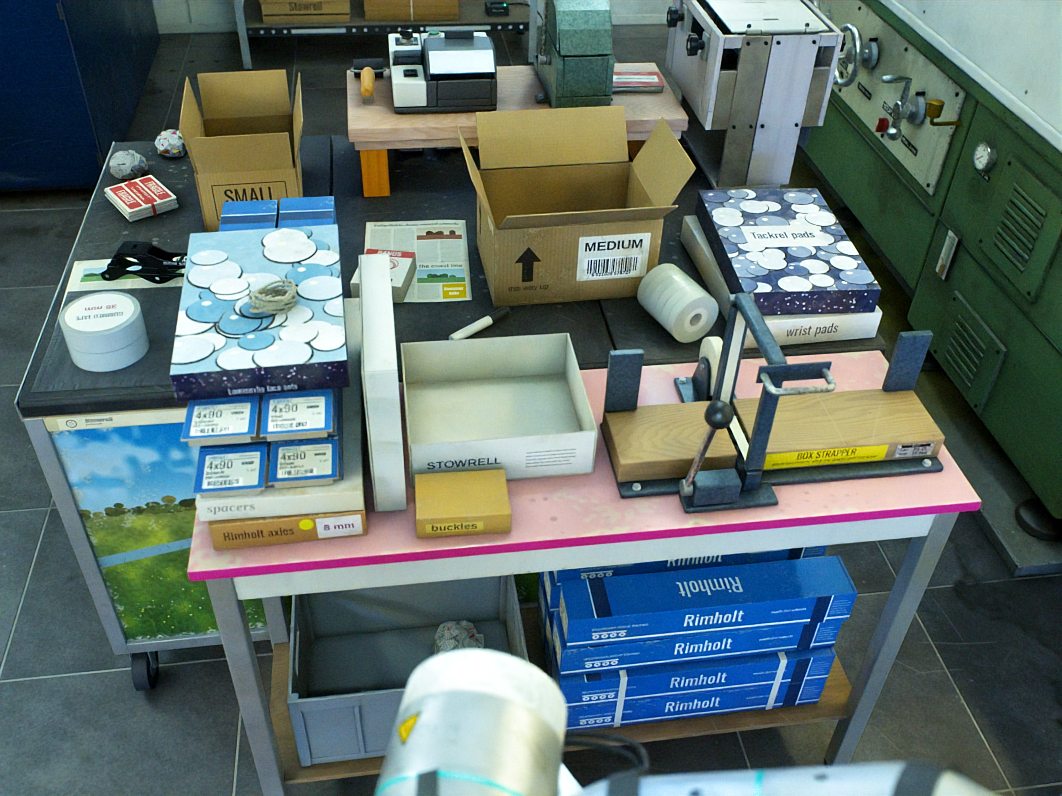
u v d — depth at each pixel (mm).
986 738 2058
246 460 1263
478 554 1388
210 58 4638
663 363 1713
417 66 2069
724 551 1494
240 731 2013
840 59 3114
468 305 1818
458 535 1389
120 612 1927
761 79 2024
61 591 2266
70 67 3288
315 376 1242
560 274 1796
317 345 1253
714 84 2016
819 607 1721
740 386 1665
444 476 1422
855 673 2169
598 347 1734
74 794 1901
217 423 1198
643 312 1820
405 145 2040
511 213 1946
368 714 1688
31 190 3575
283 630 1932
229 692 2081
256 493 1239
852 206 3305
